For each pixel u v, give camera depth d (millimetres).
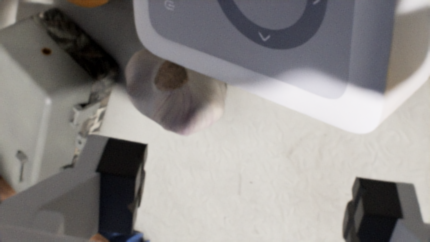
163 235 585
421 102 356
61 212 145
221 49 347
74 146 550
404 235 149
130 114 537
